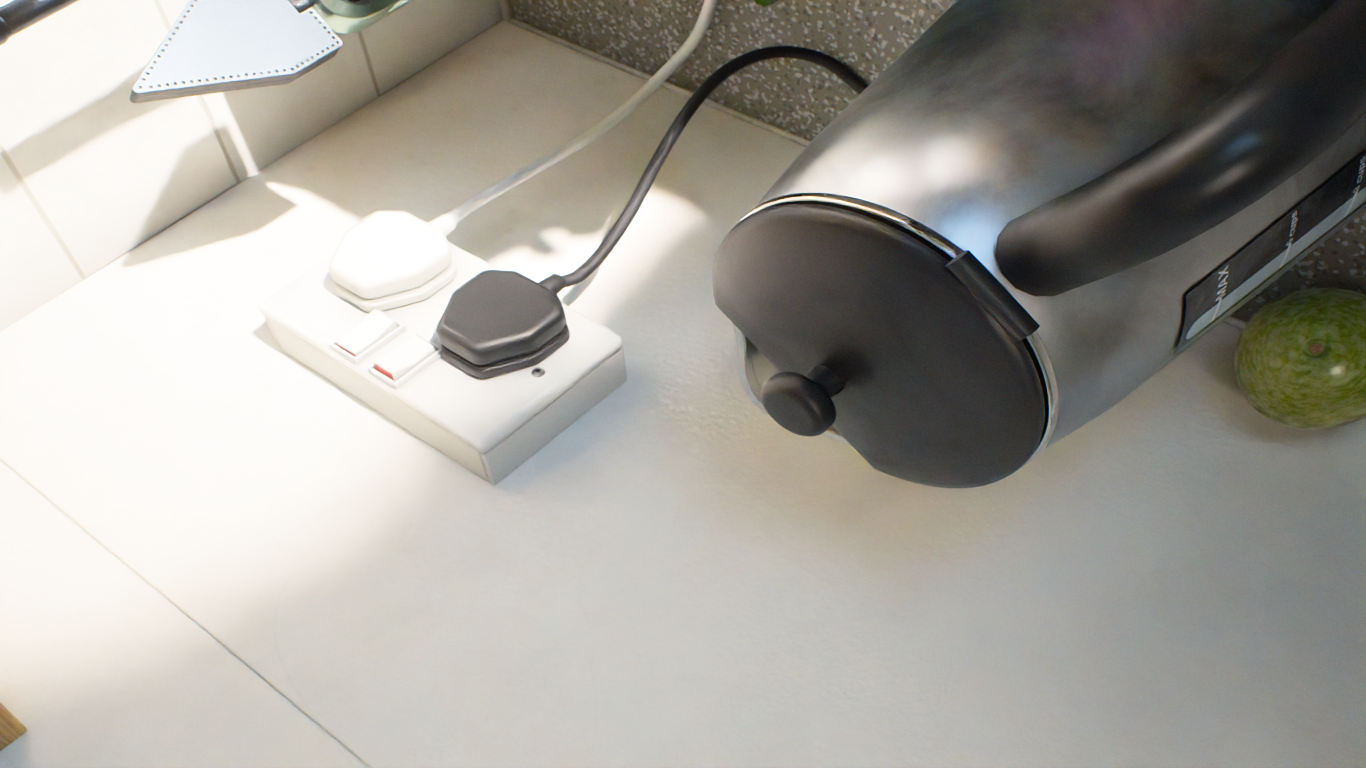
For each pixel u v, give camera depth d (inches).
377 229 23.45
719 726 19.18
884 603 20.18
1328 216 15.78
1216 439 21.47
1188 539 20.35
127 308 26.05
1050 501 21.04
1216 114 11.28
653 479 22.11
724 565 20.90
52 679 20.83
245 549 22.05
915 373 14.55
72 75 23.91
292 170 28.25
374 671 20.33
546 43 30.22
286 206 27.52
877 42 23.84
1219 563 20.03
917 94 14.79
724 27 26.24
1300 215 15.24
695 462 22.24
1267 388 20.09
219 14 20.42
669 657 19.97
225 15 20.46
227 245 26.93
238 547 22.09
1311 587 19.63
